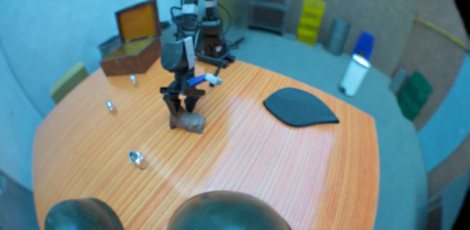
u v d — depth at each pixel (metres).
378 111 1.515
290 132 0.406
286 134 0.402
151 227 0.235
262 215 0.161
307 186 0.294
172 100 0.363
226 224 0.140
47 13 0.416
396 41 1.685
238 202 0.181
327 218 0.229
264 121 0.438
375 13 1.735
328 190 0.276
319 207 0.252
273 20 3.691
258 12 3.744
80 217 0.134
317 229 0.216
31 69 0.486
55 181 0.245
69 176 0.278
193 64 0.365
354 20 2.289
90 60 1.217
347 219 0.211
